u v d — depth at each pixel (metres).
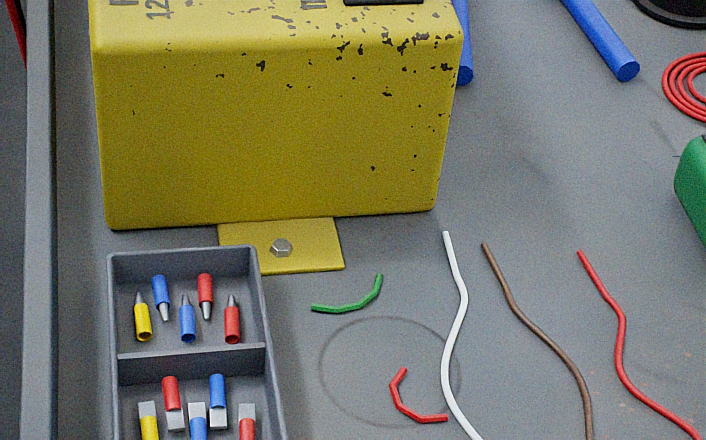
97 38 0.547
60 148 0.666
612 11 0.805
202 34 0.555
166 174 0.600
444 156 0.687
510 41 0.772
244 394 0.552
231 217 0.627
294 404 0.554
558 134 0.709
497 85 0.738
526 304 0.610
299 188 0.621
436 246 0.635
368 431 0.547
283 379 0.564
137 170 0.595
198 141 0.589
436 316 0.600
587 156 0.697
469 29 0.762
